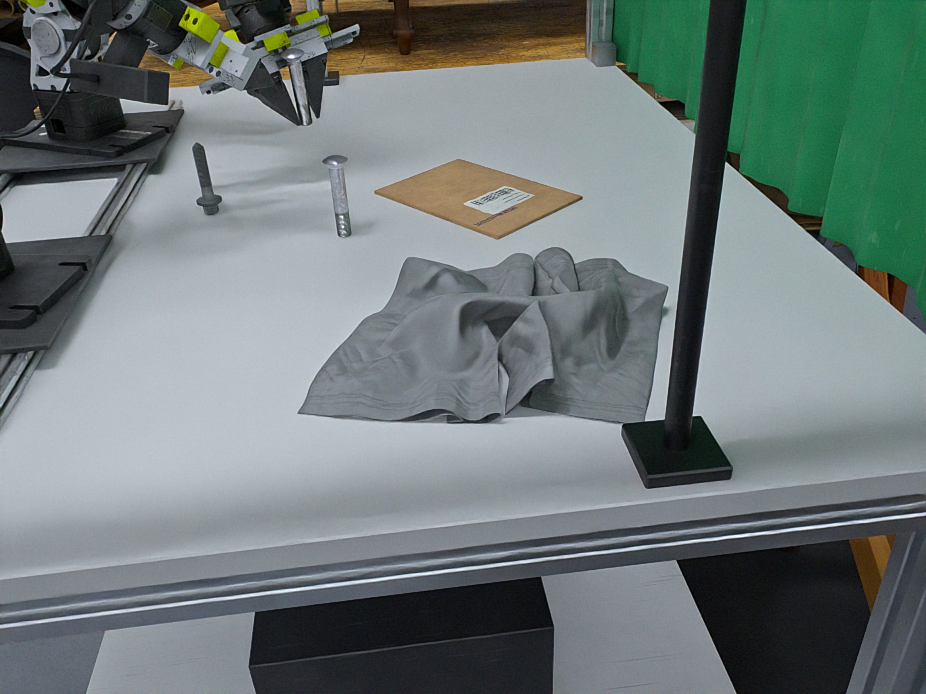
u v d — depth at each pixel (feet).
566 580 4.066
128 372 2.329
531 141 3.862
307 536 1.756
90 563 1.719
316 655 3.125
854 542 3.817
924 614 2.177
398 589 1.899
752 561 5.106
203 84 3.169
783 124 3.137
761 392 2.120
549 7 8.151
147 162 3.748
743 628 4.692
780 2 2.986
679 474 1.818
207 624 3.936
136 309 2.641
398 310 2.543
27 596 1.732
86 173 3.748
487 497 1.833
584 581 4.056
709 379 2.178
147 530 1.793
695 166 1.539
